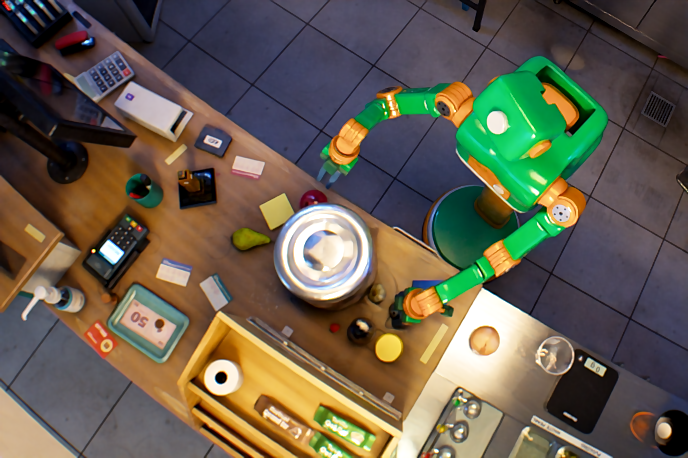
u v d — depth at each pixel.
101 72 1.582
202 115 1.618
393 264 1.543
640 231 2.665
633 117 2.954
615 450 1.461
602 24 3.196
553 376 1.530
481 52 2.949
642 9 2.839
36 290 1.123
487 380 1.490
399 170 2.564
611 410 1.514
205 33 2.665
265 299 1.423
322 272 1.277
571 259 2.534
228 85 2.571
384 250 1.556
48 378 1.811
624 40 3.176
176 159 1.539
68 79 1.448
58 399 1.786
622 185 2.759
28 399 1.749
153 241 1.420
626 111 2.963
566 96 1.483
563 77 1.446
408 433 1.382
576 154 1.354
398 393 1.385
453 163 2.635
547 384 1.516
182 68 2.556
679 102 3.058
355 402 0.991
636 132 2.915
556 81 1.471
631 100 3.001
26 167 1.414
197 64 2.583
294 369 0.981
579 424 1.464
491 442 1.413
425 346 1.457
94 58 1.615
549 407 1.472
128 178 1.480
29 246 1.181
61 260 1.282
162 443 1.822
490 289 2.397
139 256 1.392
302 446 0.998
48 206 1.384
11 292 1.120
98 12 2.303
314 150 2.521
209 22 2.697
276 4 2.828
